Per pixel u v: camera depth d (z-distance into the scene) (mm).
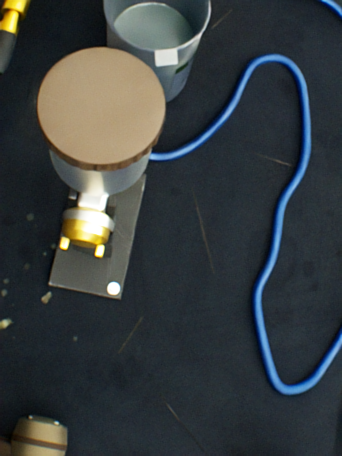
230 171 907
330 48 988
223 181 901
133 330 822
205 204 887
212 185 897
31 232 851
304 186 910
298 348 836
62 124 540
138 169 596
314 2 1012
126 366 807
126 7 975
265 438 794
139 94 556
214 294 848
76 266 836
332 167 924
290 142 930
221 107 937
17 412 775
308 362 831
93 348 810
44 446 717
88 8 968
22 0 825
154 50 788
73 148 534
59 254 839
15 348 800
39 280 831
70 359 803
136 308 832
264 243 878
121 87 556
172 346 821
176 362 815
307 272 870
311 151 929
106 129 542
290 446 794
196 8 987
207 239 872
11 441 735
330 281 869
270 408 807
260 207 894
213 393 807
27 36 943
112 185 594
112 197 666
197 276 854
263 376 820
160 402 797
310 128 931
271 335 838
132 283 842
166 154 893
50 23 954
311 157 926
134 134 543
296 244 882
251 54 970
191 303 841
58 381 792
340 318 854
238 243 874
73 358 804
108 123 544
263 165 914
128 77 560
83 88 552
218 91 945
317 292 863
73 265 836
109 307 829
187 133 919
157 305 836
